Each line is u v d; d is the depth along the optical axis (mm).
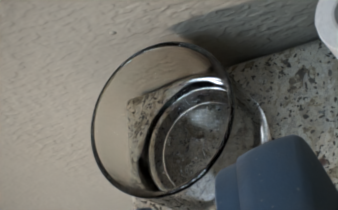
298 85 505
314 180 92
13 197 739
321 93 496
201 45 517
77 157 666
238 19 493
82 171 696
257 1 476
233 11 484
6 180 699
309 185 91
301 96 502
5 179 697
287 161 93
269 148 96
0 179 696
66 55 513
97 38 497
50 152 652
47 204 765
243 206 91
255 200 90
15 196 737
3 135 614
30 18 469
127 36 499
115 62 527
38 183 712
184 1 469
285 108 504
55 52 508
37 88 549
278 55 519
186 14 482
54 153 654
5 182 703
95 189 739
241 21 495
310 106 497
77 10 467
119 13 474
